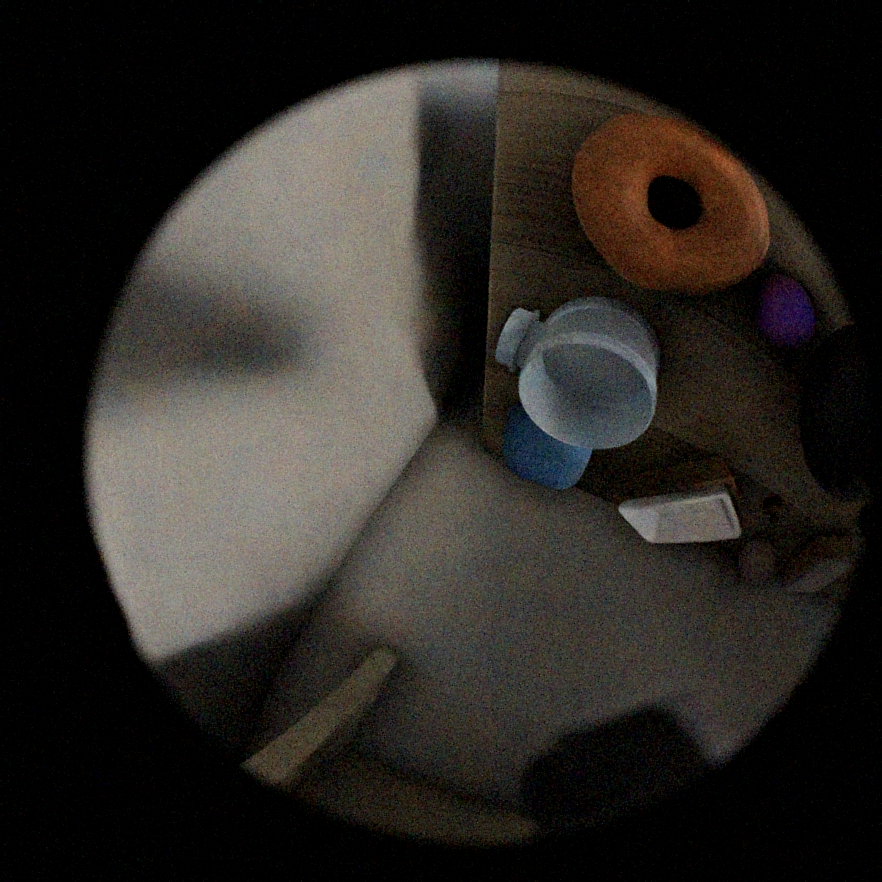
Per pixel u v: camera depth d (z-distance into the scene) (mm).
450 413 404
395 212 145
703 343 129
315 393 168
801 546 178
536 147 81
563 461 235
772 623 207
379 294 181
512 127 73
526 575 283
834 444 50
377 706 196
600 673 220
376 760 152
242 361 106
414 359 269
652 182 72
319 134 54
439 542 302
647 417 143
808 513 147
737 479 189
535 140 78
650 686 202
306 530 208
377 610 257
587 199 80
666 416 190
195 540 100
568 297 157
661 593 265
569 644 241
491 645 242
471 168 176
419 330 254
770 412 127
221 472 114
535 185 103
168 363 63
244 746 102
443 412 400
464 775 151
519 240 138
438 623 253
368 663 189
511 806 118
